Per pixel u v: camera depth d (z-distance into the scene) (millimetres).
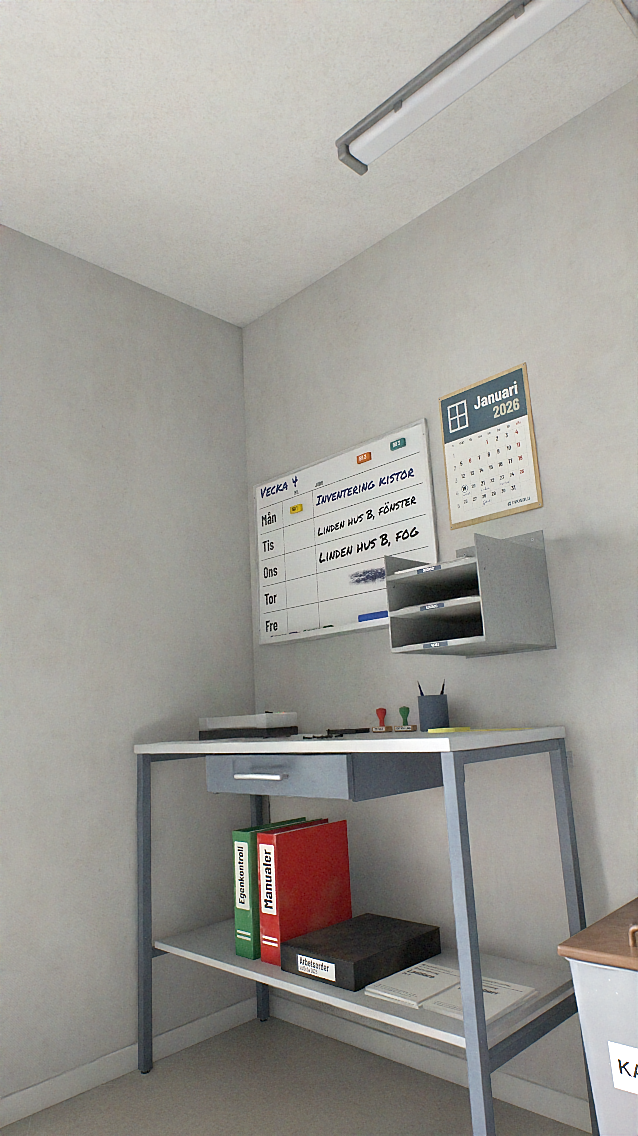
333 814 2304
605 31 1713
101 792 2151
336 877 2035
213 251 2437
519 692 1894
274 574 2608
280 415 2696
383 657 2227
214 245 2406
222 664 2552
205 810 2395
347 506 2387
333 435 2485
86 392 2359
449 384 2159
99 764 2162
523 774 1861
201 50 1706
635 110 1837
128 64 1732
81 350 2373
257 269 2547
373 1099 1836
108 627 2264
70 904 2028
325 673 2394
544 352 1947
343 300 2521
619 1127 1192
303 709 2448
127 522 2381
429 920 2013
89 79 1766
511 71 1808
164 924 2219
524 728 1674
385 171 2119
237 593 2658
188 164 2052
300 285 2655
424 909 2028
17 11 1590
